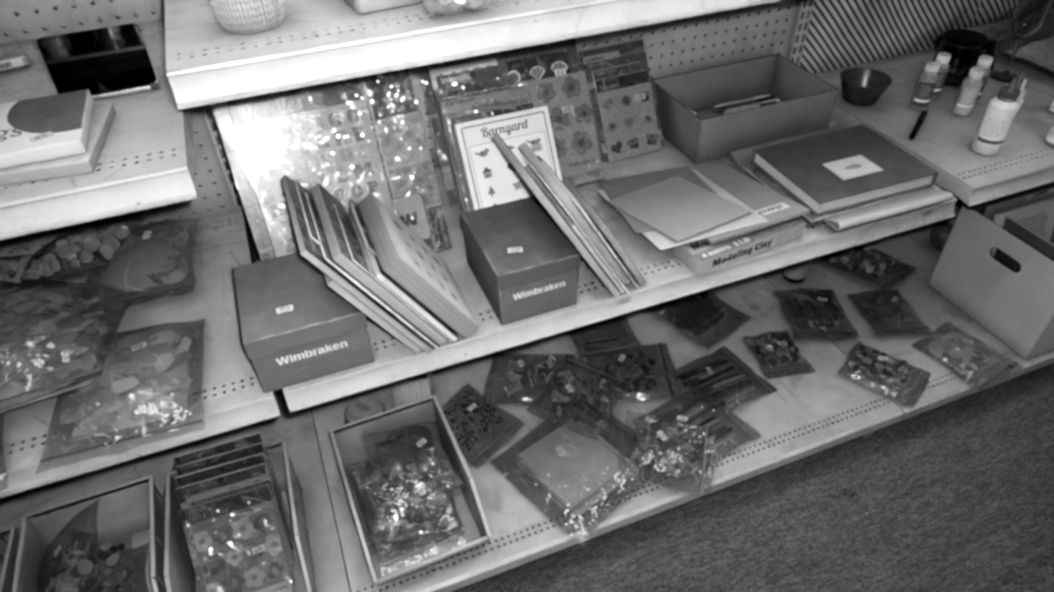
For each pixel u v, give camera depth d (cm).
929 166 136.2
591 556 152.3
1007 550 150.6
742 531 155.7
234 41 76.2
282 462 141.9
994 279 170.7
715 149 141.9
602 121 141.7
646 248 122.2
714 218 120.0
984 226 169.6
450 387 167.6
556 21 82.1
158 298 115.9
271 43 75.4
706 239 116.7
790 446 152.1
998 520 155.9
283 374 98.7
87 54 87.3
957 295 181.9
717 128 138.7
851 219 121.7
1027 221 180.1
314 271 103.8
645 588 146.7
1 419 97.5
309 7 83.5
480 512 130.3
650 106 144.5
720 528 156.4
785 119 143.9
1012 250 164.4
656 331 179.7
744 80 159.1
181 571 125.7
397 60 77.7
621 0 83.6
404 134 117.0
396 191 118.3
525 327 109.7
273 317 96.5
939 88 153.0
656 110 145.6
